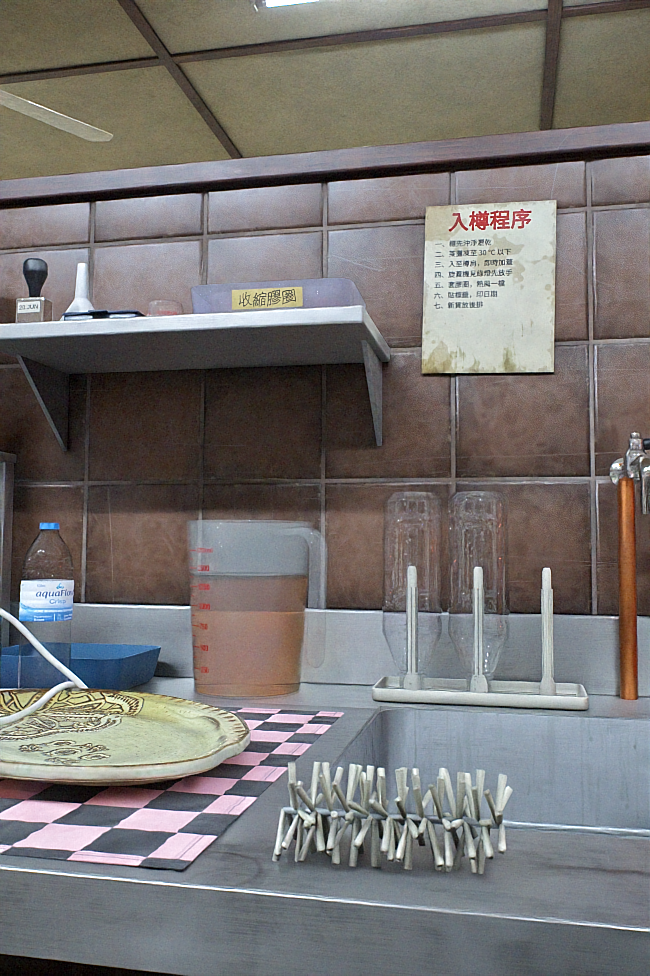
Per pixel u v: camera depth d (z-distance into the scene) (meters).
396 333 1.036
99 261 1.127
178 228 1.106
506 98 3.080
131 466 1.098
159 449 1.091
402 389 1.030
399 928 0.388
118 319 0.907
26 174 3.745
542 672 0.897
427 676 0.981
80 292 1.055
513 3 2.541
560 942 0.373
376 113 3.194
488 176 1.026
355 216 1.057
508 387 1.004
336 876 0.422
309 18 2.621
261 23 2.648
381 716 0.847
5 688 0.937
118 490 1.099
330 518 1.038
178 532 1.078
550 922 0.375
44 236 1.147
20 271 1.150
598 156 1.002
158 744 0.640
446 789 0.440
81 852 0.448
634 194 0.988
